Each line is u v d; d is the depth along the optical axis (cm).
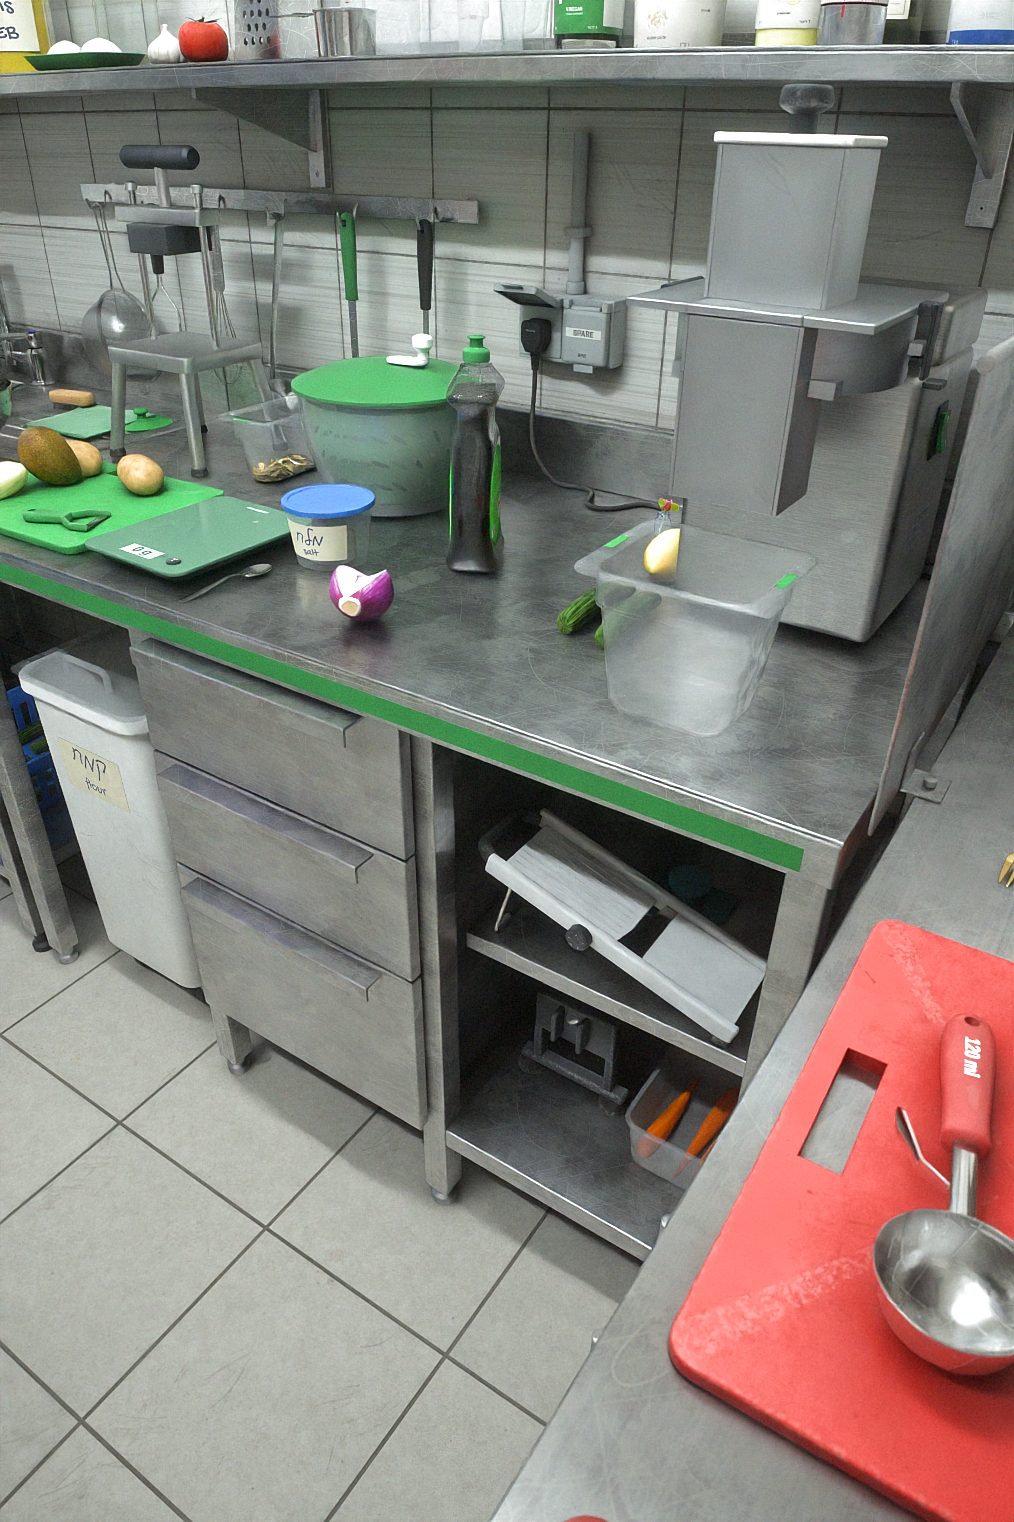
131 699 176.5
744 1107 58.4
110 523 136.7
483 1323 136.8
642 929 117.5
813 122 79.0
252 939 135.3
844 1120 57.6
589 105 132.0
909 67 88.4
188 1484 119.5
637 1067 150.7
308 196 157.7
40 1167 156.2
